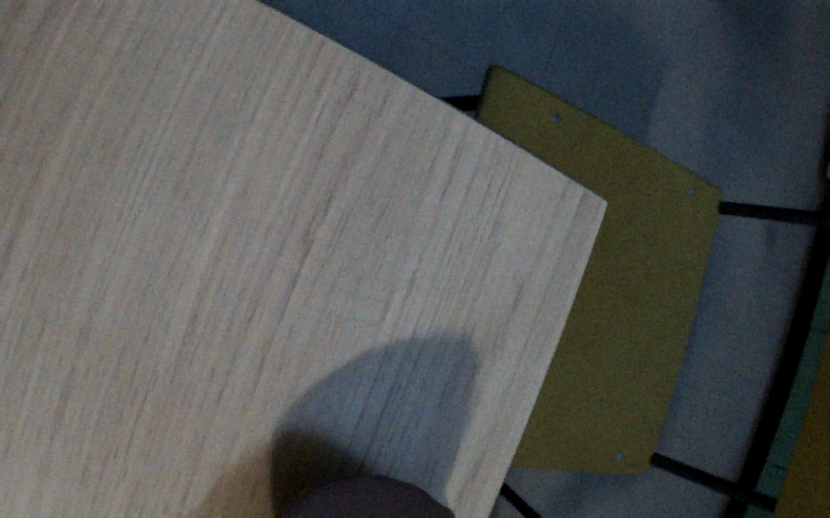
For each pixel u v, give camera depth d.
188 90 0.201
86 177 0.187
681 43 1.362
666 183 0.717
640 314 0.714
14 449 0.180
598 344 0.685
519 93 0.604
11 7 0.168
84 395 0.192
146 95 0.194
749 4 1.493
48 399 0.185
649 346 0.727
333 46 0.225
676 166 0.724
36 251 0.181
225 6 0.204
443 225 0.254
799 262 1.699
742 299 1.558
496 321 0.271
